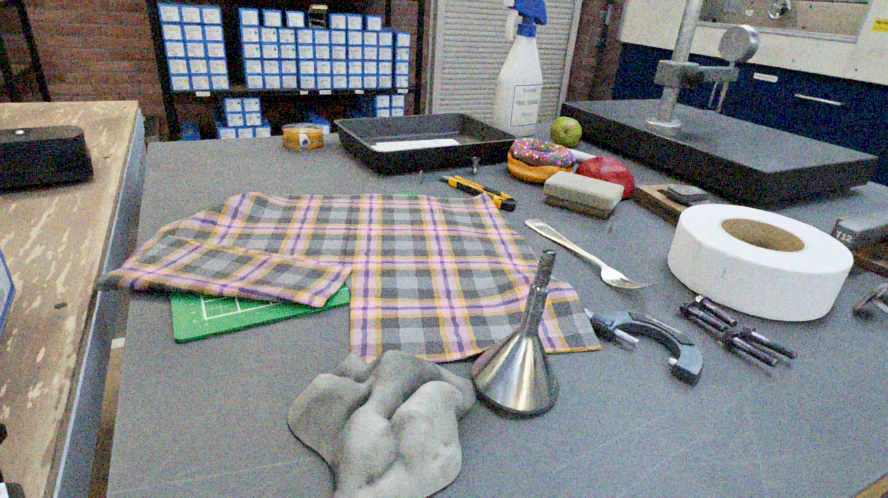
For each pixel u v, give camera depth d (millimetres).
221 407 322
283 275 456
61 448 310
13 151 608
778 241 533
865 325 468
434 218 600
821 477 308
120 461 282
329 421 293
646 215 675
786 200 774
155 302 418
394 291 451
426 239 548
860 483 306
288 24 2487
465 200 668
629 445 319
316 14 2702
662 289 500
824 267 450
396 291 451
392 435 279
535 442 316
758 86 2320
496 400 333
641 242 596
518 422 330
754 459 317
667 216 662
